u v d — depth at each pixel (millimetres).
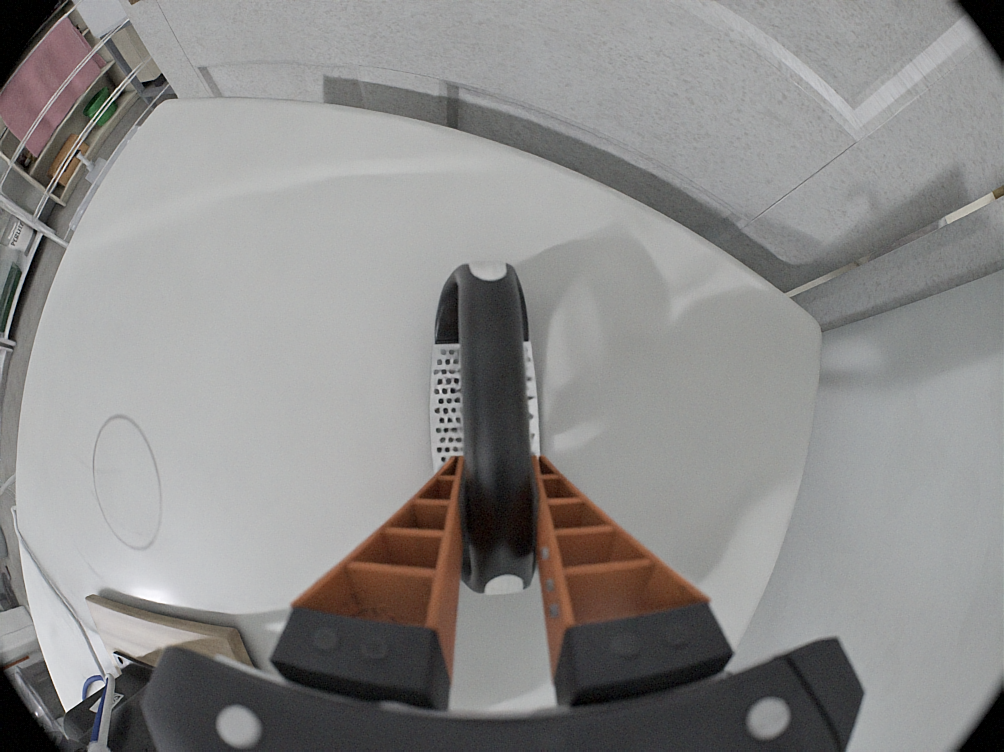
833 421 220
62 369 108
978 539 55
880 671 77
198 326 130
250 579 118
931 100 55
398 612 64
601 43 171
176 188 136
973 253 82
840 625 130
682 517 147
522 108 270
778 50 115
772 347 167
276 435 130
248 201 141
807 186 193
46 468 94
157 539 111
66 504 96
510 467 86
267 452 129
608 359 153
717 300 165
